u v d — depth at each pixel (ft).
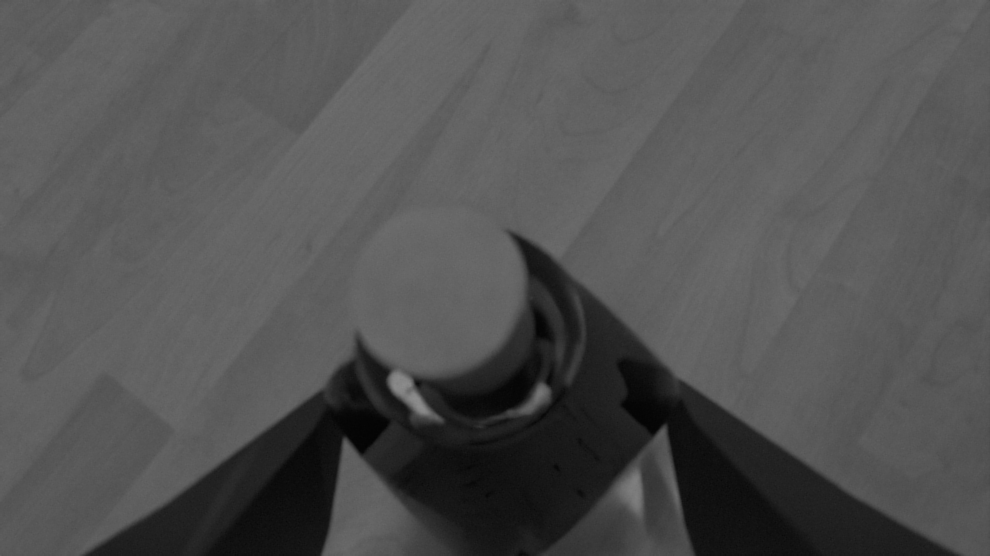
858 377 0.516
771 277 0.544
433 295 0.210
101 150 0.636
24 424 0.565
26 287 0.602
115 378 0.570
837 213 0.554
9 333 0.590
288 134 0.622
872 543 0.260
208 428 0.550
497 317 0.205
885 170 0.561
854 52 0.594
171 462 0.545
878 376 0.515
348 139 0.615
